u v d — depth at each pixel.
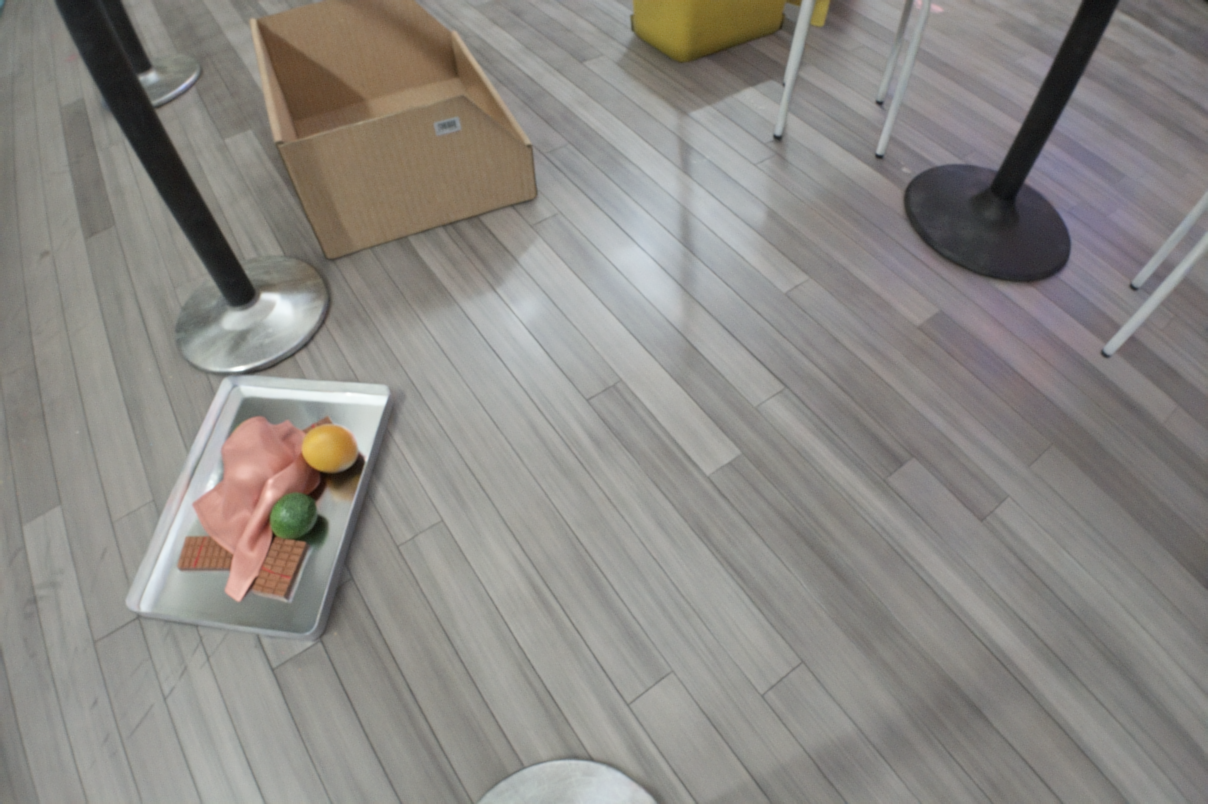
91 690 0.912
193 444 1.114
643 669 0.959
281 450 1.092
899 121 1.753
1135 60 2.071
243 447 1.069
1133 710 0.916
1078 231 1.522
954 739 0.903
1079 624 0.994
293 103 1.676
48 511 1.075
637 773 0.881
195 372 1.249
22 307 1.349
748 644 0.981
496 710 0.924
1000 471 1.149
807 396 1.234
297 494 1.032
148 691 0.918
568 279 1.395
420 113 1.250
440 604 1.008
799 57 1.502
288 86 1.635
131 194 1.562
